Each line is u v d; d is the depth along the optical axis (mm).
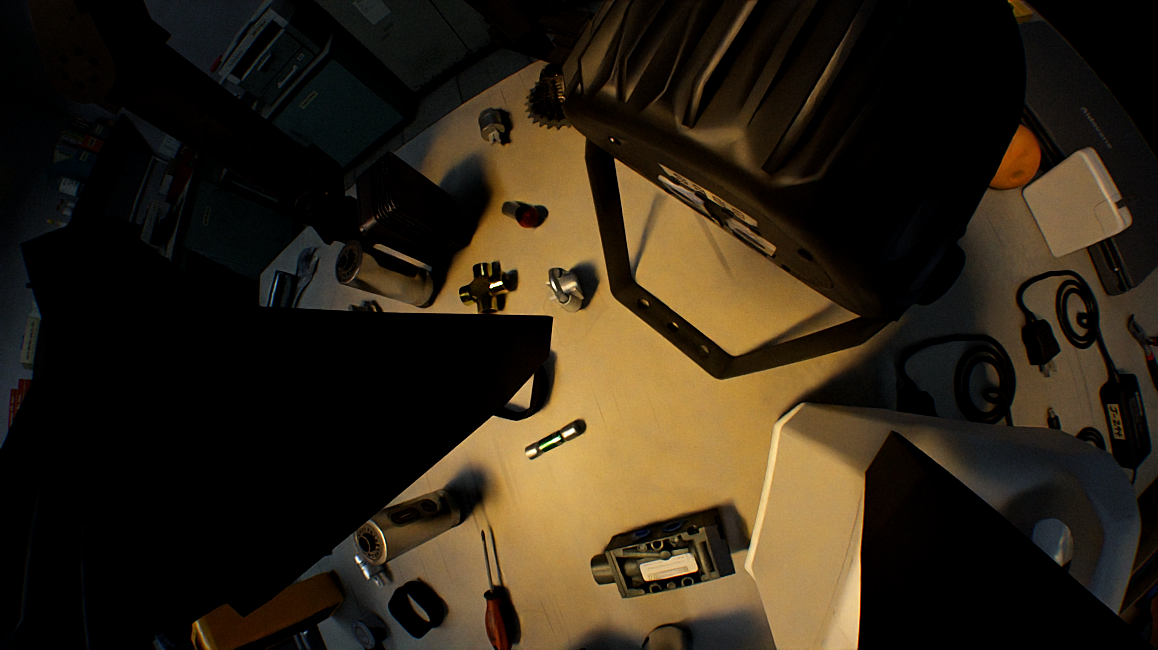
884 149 56
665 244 294
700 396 264
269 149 234
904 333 212
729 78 66
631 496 268
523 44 316
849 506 100
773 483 205
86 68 70
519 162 363
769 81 59
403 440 51
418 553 327
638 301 294
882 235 68
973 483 58
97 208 887
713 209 153
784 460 193
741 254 271
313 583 333
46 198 592
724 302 270
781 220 80
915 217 64
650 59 77
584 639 254
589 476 283
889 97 53
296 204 297
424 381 51
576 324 309
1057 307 146
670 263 290
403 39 1230
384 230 281
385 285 298
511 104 386
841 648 70
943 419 116
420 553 326
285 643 1106
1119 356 104
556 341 313
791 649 100
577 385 300
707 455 254
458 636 294
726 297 270
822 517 120
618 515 269
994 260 183
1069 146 124
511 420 315
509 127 379
